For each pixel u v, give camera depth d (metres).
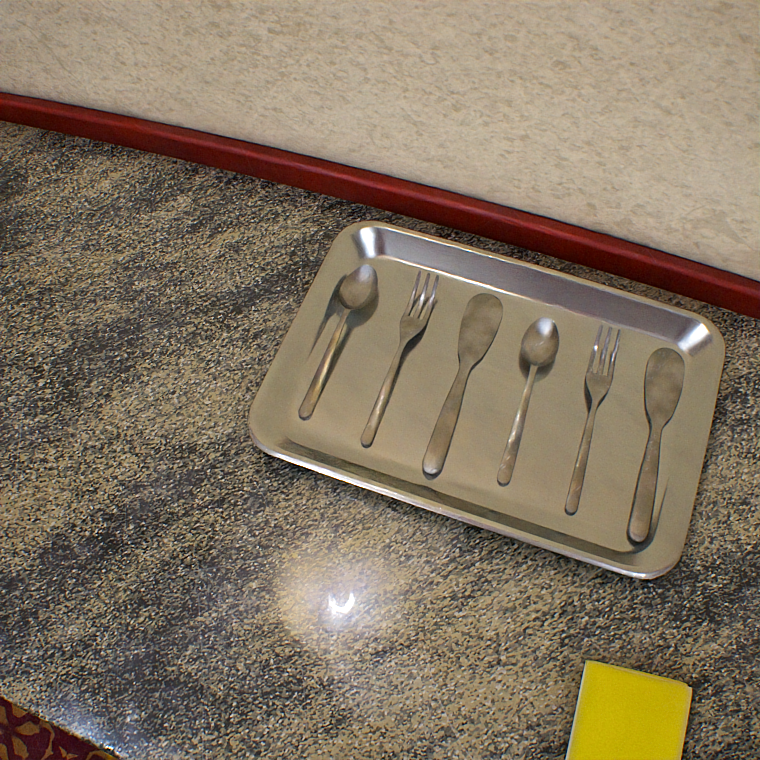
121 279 0.693
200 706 0.532
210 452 0.616
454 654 0.539
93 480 0.610
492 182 0.652
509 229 0.670
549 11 0.491
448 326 0.651
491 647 0.540
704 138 0.529
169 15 0.612
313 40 0.587
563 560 0.564
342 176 0.693
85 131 0.766
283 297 0.675
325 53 0.594
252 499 0.597
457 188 0.675
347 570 0.570
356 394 0.629
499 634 0.544
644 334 0.639
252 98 0.668
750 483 0.580
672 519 0.558
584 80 0.529
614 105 0.537
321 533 0.583
